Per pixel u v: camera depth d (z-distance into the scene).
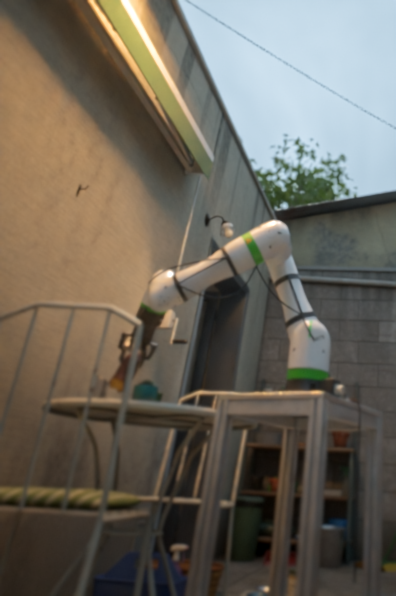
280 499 1.726
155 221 3.196
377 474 1.643
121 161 2.803
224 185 4.474
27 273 2.087
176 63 3.505
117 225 2.761
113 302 2.720
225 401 1.560
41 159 2.172
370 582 1.510
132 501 1.438
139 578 1.461
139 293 2.995
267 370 5.496
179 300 1.831
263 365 5.526
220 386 4.662
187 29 3.639
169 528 4.125
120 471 2.782
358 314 5.748
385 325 5.659
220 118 4.376
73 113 2.388
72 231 2.378
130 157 2.898
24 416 2.067
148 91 3.109
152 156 3.159
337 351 5.548
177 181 3.517
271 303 5.884
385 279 5.937
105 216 2.648
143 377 3.038
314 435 1.403
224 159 4.475
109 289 2.683
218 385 4.667
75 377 2.396
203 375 4.756
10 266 1.995
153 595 1.602
